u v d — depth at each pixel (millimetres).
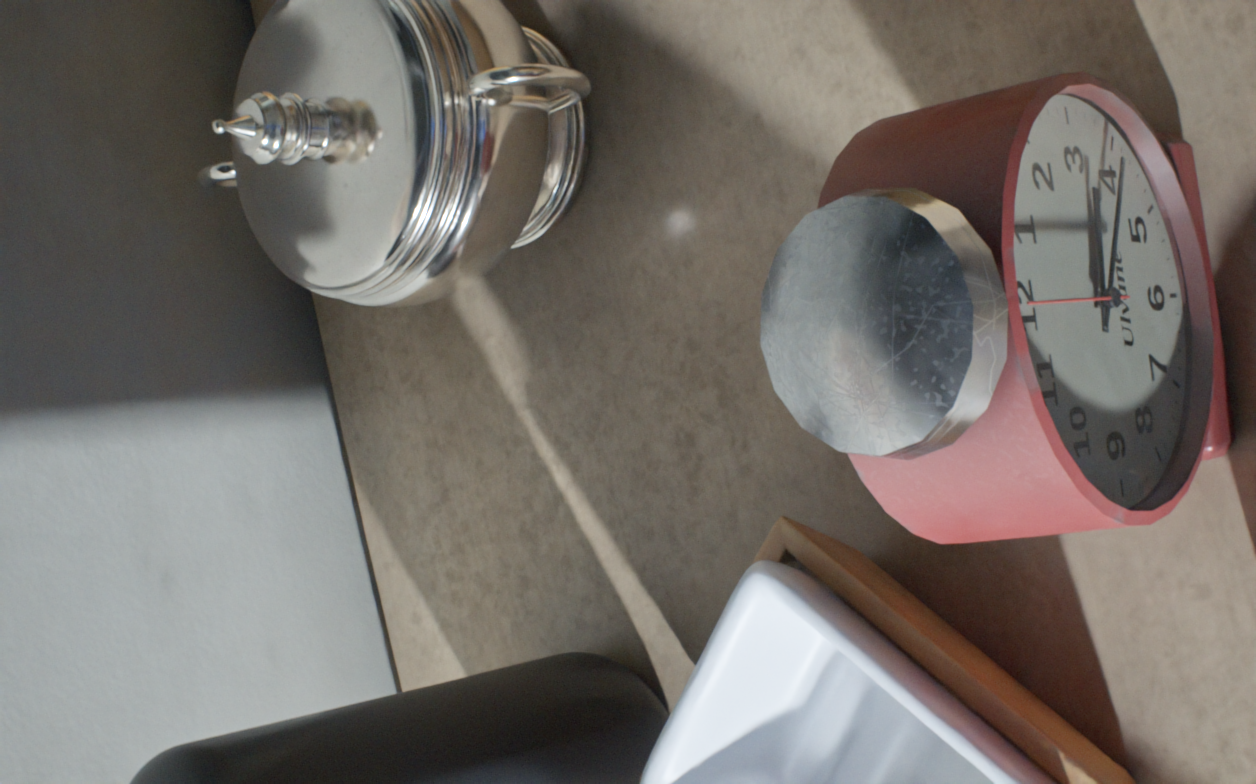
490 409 627
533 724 538
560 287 603
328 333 679
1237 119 452
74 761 577
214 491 646
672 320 574
